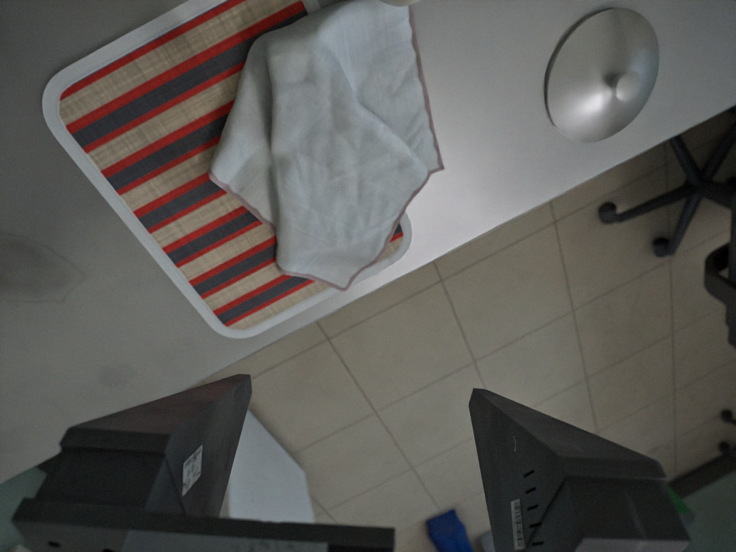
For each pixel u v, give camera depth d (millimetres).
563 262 1625
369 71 311
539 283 1647
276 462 1557
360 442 1836
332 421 1740
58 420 394
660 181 1552
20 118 279
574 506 110
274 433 1699
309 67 274
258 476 1373
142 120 294
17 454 401
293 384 1605
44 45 264
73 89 276
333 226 347
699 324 1992
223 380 188
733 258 1100
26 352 356
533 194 396
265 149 318
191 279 356
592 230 1586
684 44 360
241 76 288
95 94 281
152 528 97
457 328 1659
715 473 2610
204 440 144
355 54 300
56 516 97
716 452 2632
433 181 367
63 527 97
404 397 1768
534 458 134
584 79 340
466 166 368
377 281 402
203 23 276
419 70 321
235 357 405
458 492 2177
